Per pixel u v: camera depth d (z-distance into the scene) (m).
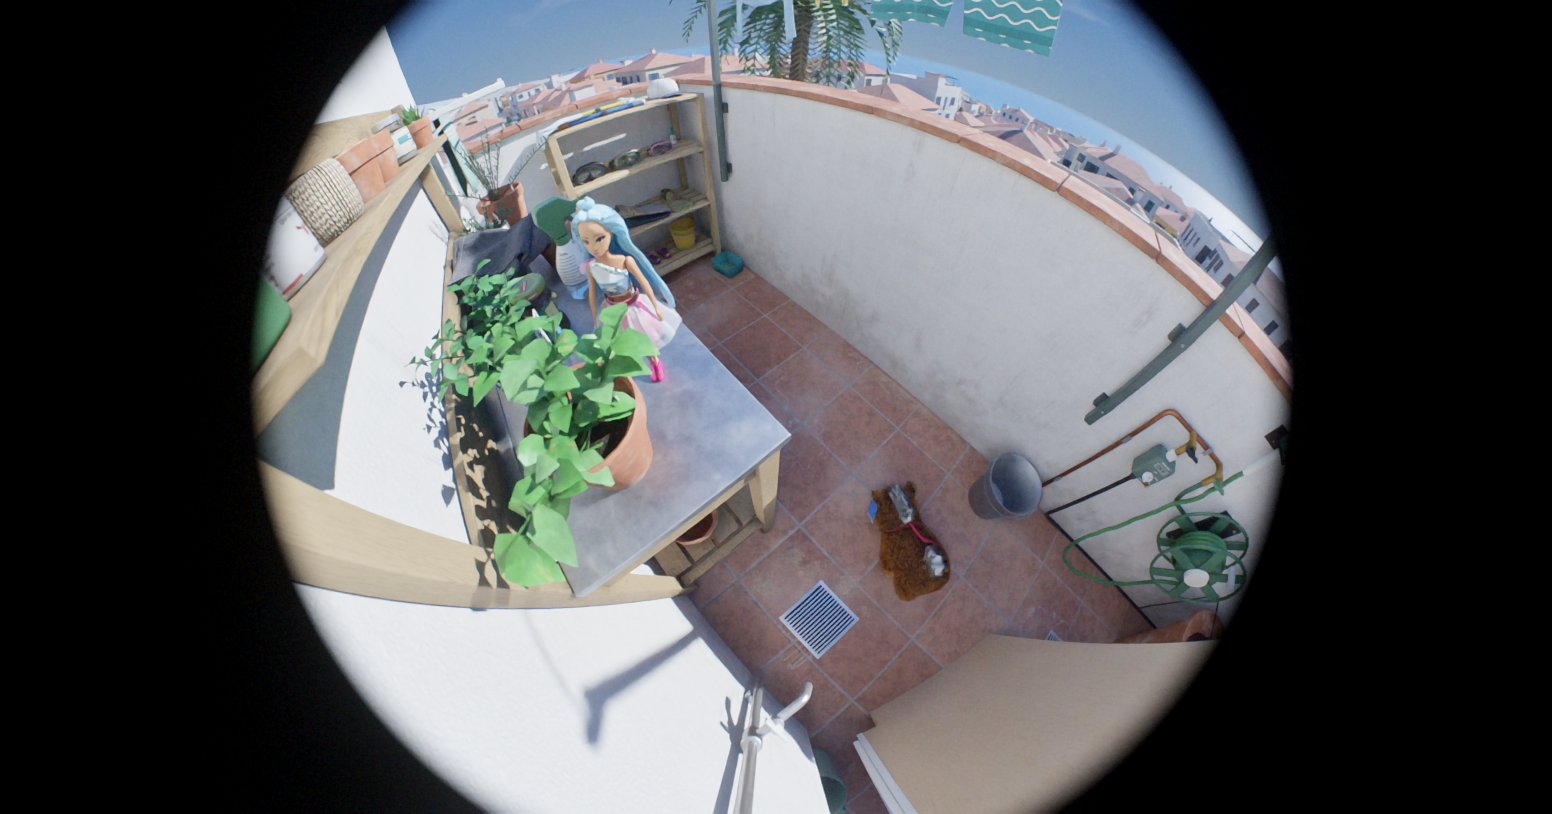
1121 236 0.494
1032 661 0.554
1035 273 0.741
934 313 1.125
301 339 0.061
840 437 1.349
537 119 1.053
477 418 0.410
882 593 0.991
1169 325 0.473
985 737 0.389
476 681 0.143
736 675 0.719
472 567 0.193
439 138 0.458
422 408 0.305
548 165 1.222
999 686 0.542
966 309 1.003
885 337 1.411
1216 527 0.411
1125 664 0.308
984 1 0.343
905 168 0.877
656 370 0.498
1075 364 0.759
